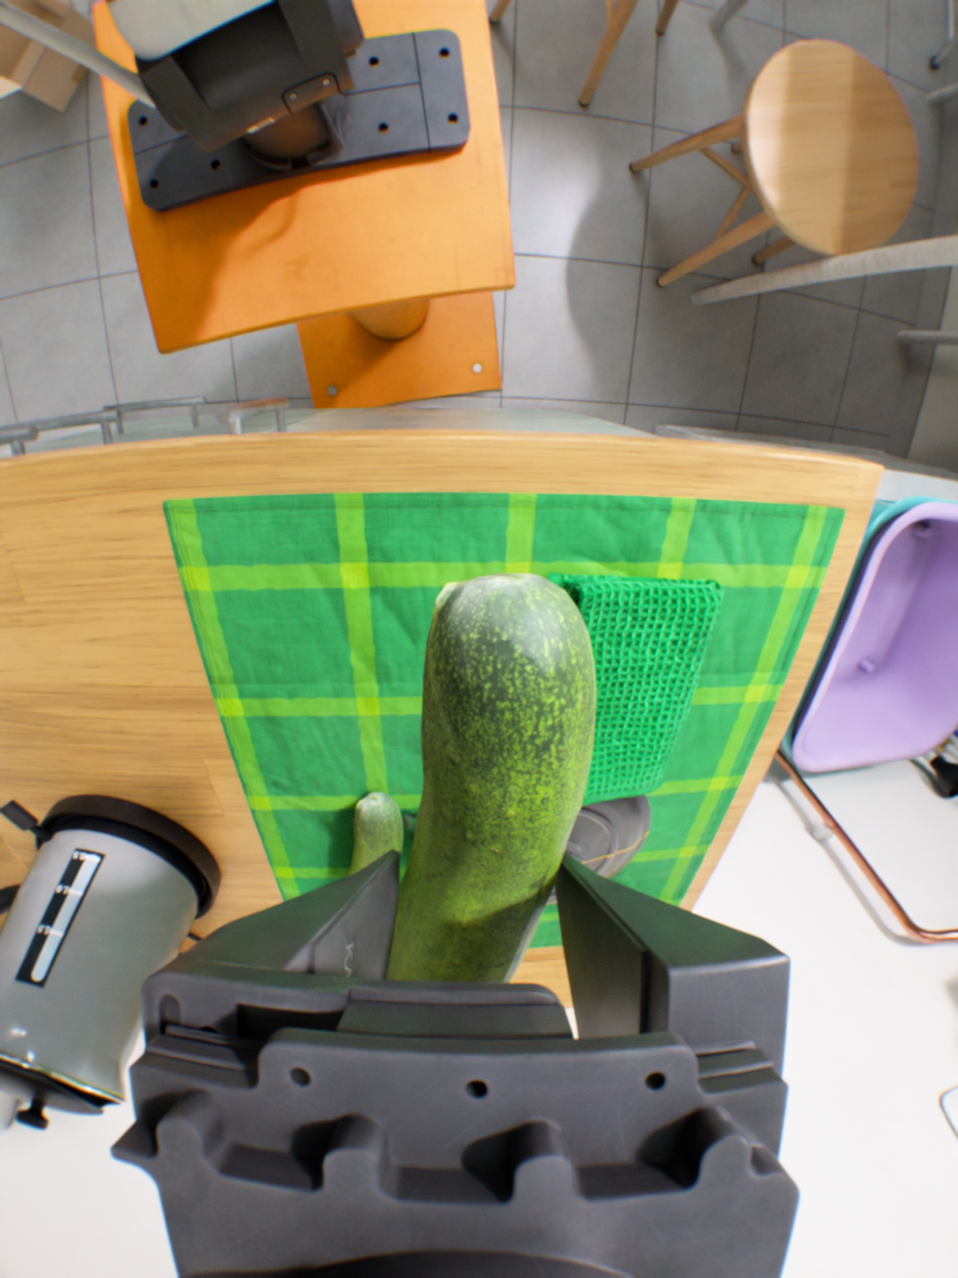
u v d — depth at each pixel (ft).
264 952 0.223
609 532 0.956
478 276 0.889
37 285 2.715
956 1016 1.455
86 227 2.583
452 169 0.784
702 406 3.559
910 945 1.781
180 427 2.230
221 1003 0.188
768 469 0.910
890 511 1.754
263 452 0.836
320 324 3.086
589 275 3.067
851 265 1.761
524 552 0.966
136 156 0.683
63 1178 0.998
